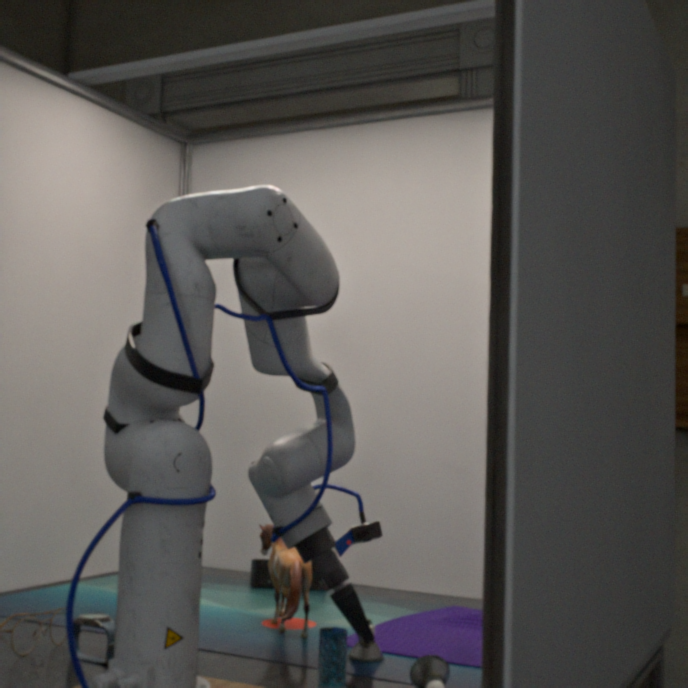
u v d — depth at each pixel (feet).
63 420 6.150
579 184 3.454
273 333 4.002
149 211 6.954
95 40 9.688
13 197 5.791
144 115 6.811
